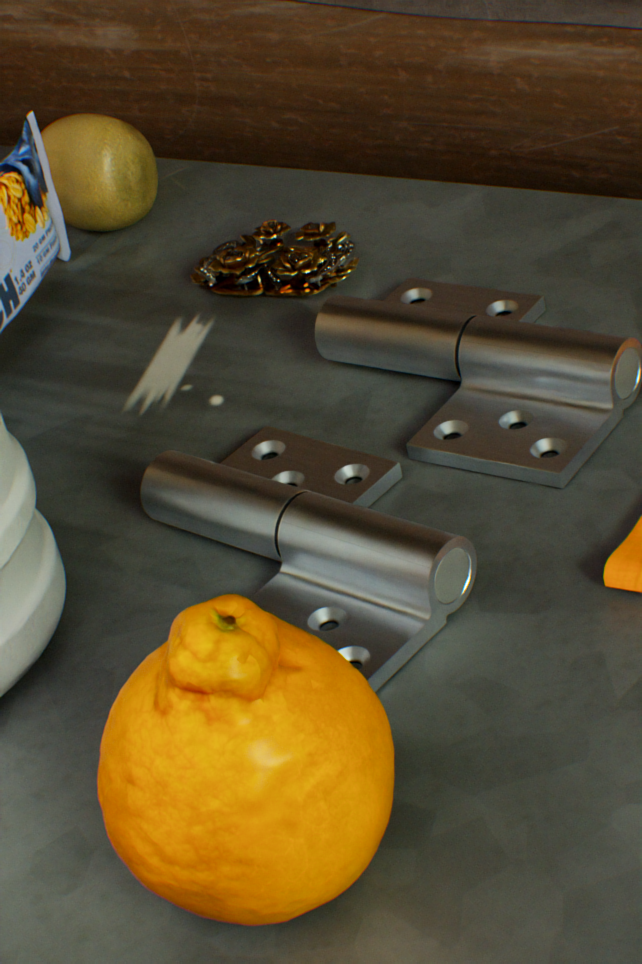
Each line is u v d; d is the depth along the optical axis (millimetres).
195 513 611
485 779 514
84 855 520
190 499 612
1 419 580
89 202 796
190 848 455
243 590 602
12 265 752
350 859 464
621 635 550
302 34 833
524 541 594
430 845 498
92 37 893
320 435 664
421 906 482
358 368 694
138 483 662
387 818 477
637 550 567
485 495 617
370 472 628
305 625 571
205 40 860
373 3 807
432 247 756
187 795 452
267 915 467
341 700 466
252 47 848
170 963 482
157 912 498
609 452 622
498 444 627
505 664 550
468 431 636
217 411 689
